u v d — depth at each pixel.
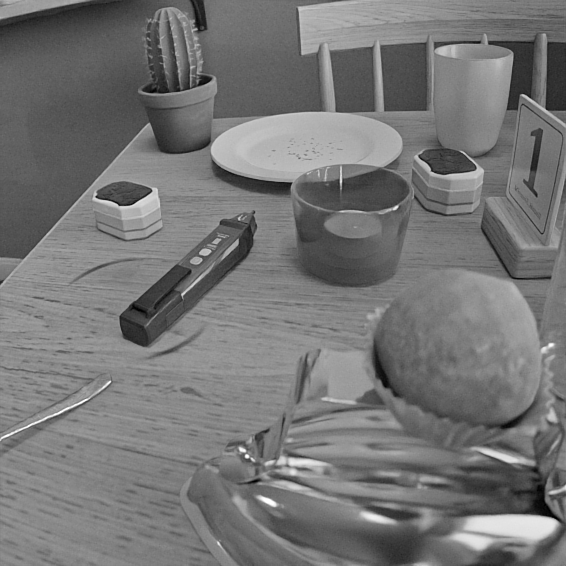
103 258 0.411
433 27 0.658
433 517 0.133
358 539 0.140
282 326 0.293
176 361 0.289
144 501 0.215
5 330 0.354
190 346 0.298
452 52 0.419
